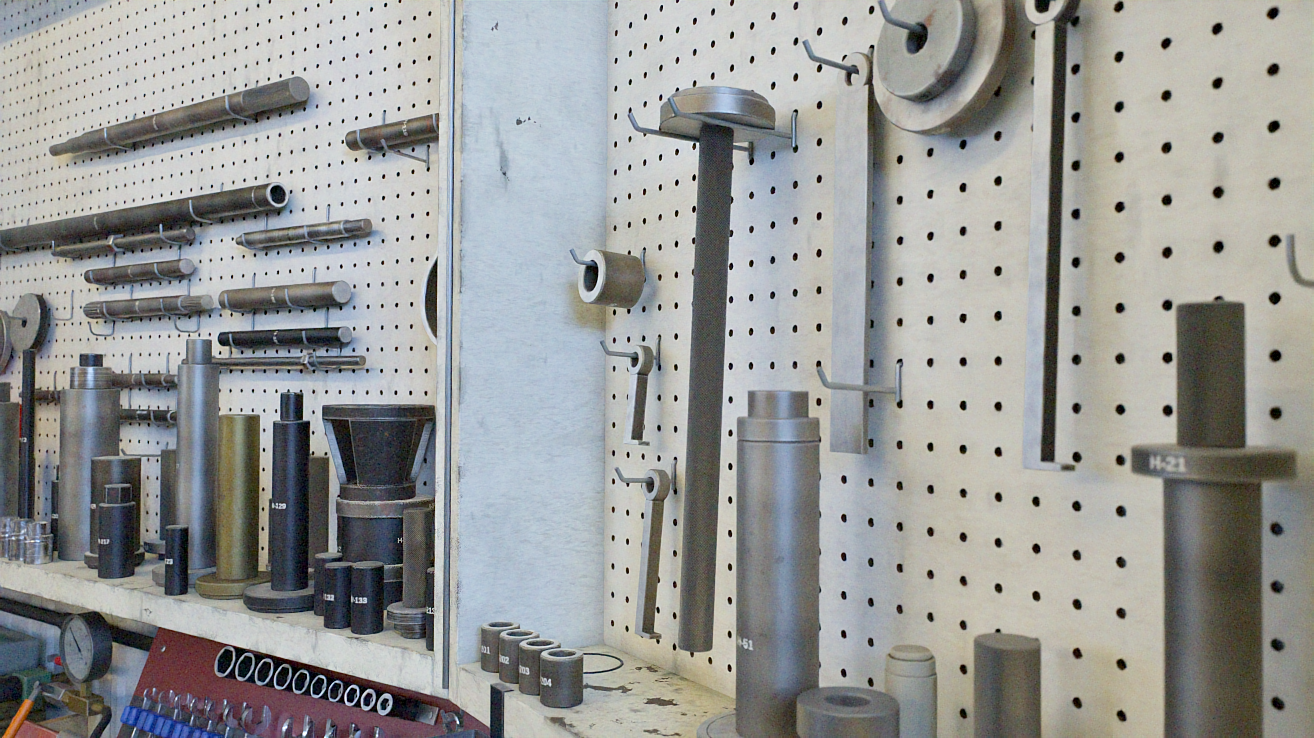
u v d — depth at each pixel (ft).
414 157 3.920
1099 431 1.790
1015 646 1.697
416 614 3.193
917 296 2.144
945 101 1.970
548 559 3.100
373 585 3.295
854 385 2.108
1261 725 1.408
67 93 5.605
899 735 1.766
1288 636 1.527
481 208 3.005
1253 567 1.402
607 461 3.191
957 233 2.058
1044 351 1.759
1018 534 1.926
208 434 4.112
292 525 3.666
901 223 2.184
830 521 2.352
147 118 4.907
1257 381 1.570
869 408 2.254
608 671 2.878
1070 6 1.775
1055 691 1.855
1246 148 1.589
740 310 2.644
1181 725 1.426
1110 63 1.784
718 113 2.329
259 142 4.605
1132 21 1.751
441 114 3.060
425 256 3.981
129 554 4.237
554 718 2.474
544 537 3.094
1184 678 1.423
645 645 2.994
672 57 2.924
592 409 3.185
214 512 4.138
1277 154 1.551
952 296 2.066
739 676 2.082
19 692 5.180
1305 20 1.521
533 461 3.079
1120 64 1.768
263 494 4.536
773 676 2.031
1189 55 1.667
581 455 3.163
